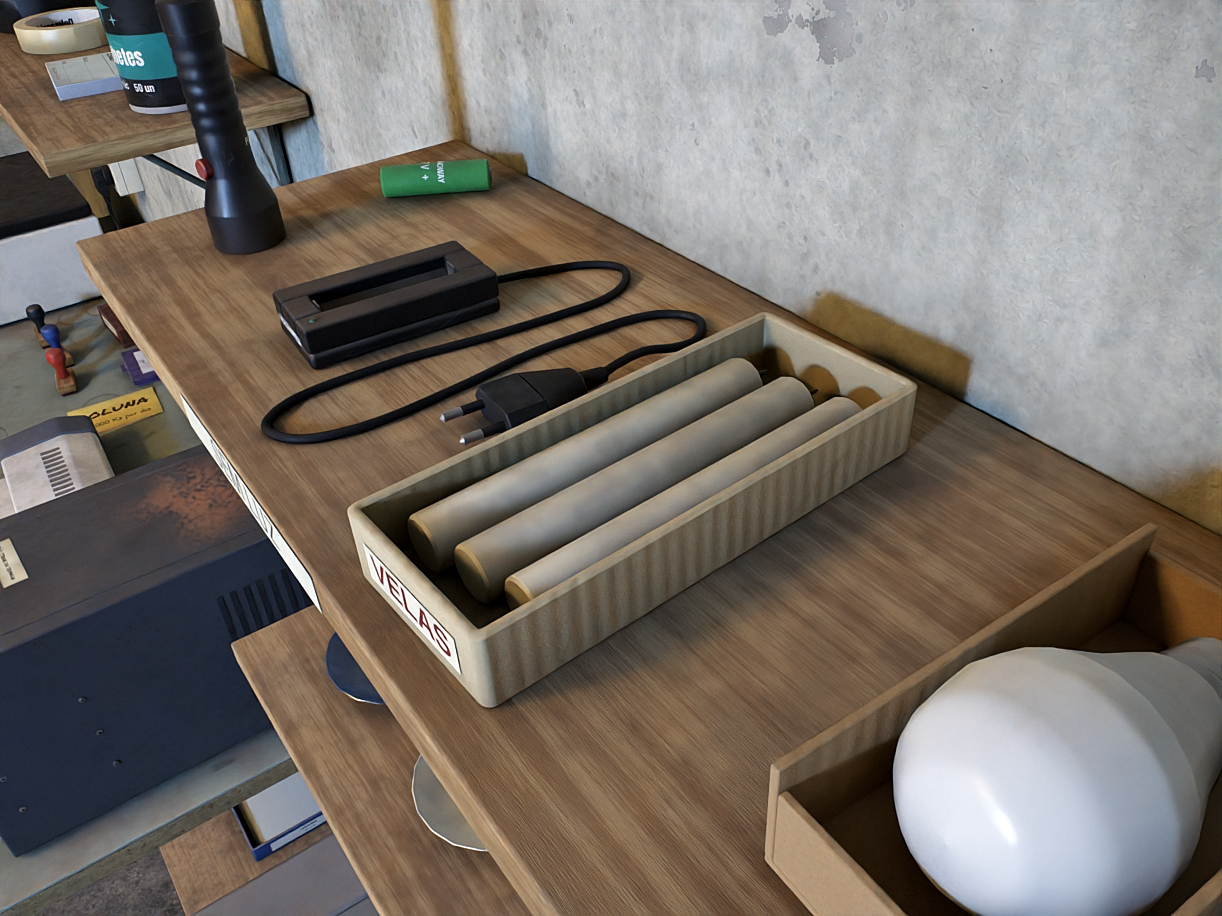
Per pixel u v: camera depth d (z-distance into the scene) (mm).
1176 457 340
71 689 873
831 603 319
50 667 852
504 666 285
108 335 1735
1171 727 210
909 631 308
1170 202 309
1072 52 317
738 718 285
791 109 425
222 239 550
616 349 452
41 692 858
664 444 350
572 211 580
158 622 893
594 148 559
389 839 632
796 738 278
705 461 352
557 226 564
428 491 337
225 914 928
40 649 839
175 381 449
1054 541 337
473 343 459
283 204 609
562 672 301
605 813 262
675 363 388
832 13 388
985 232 369
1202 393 324
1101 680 212
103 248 569
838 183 419
